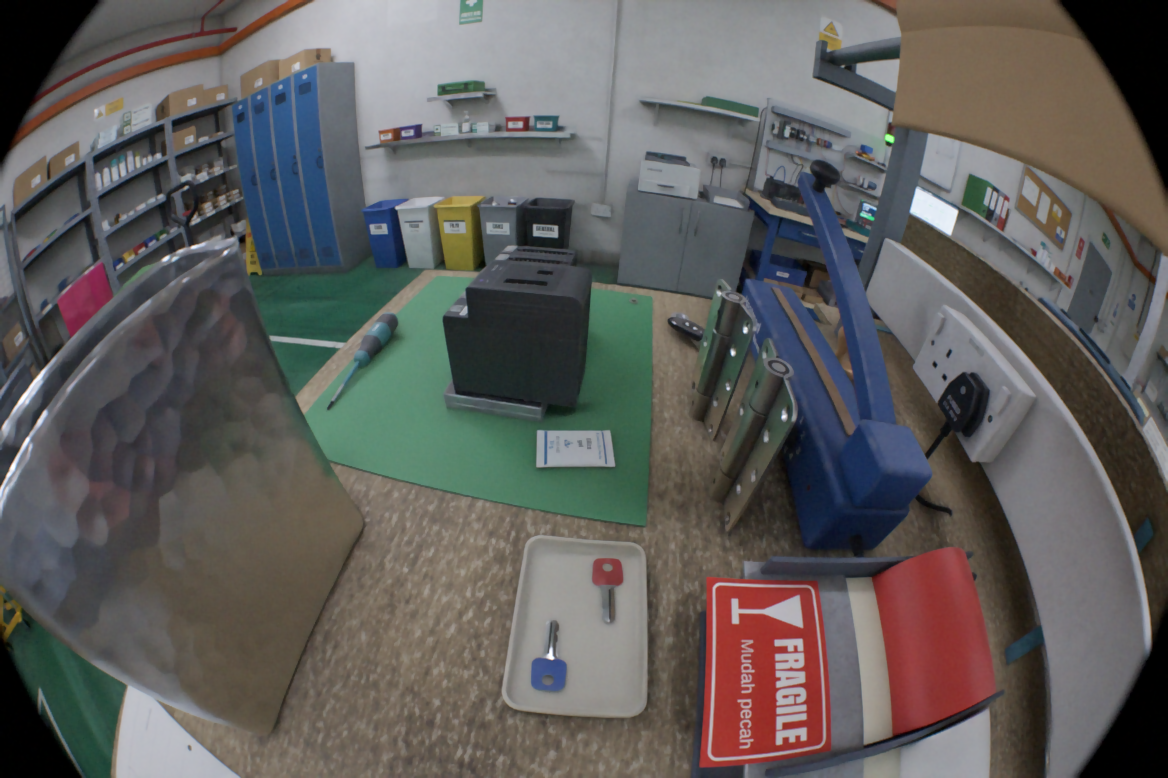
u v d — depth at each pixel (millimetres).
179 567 103
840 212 2092
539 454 353
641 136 2266
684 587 266
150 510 90
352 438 354
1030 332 261
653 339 521
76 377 52
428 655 215
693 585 267
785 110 1720
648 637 236
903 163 352
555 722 189
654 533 302
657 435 386
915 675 115
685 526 307
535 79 2079
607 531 302
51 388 57
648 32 1754
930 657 115
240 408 155
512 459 351
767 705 131
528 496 321
